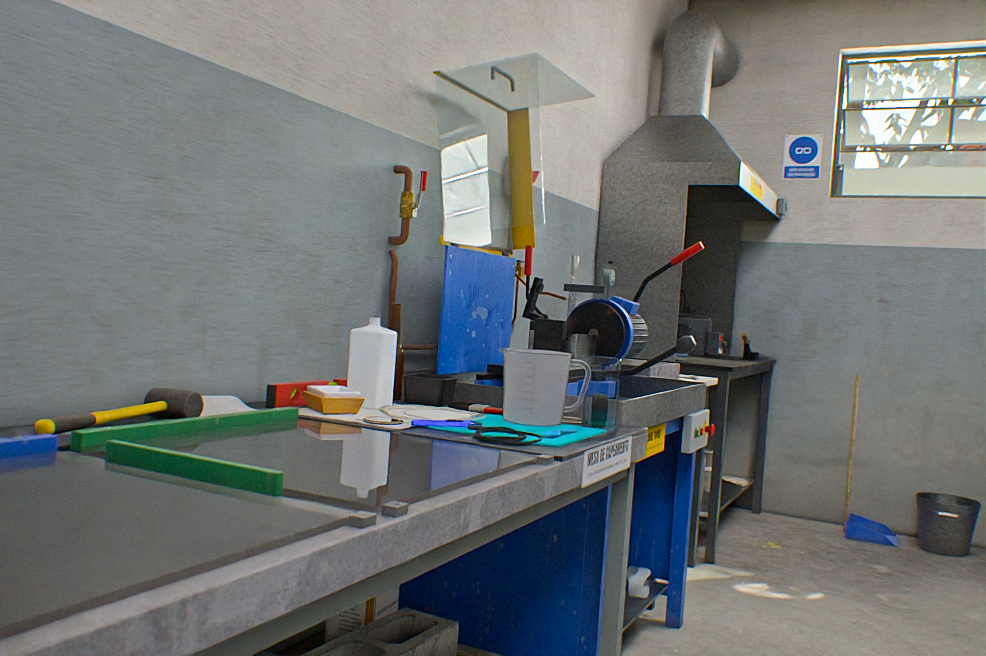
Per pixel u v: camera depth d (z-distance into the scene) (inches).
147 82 64.96
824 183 184.84
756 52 191.48
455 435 66.73
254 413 65.02
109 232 62.91
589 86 146.45
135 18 63.58
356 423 69.23
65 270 59.93
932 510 163.76
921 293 176.34
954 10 174.52
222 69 71.62
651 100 178.40
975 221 172.31
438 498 46.78
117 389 64.55
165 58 66.29
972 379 172.11
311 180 82.89
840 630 118.31
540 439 65.52
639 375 122.09
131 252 64.78
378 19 90.74
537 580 86.19
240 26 73.09
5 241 55.88
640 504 118.58
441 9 101.87
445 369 98.19
